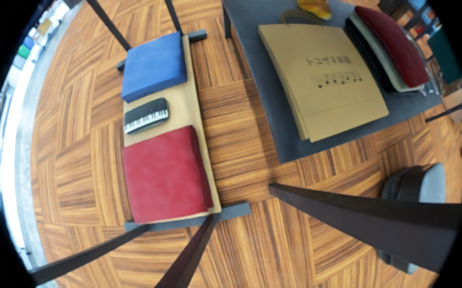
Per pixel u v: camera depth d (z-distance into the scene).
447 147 0.508
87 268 0.441
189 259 0.176
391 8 0.528
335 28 0.355
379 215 0.076
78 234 0.477
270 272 0.463
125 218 0.501
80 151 0.552
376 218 0.078
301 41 0.339
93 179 0.528
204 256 0.479
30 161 0.551
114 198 0.515
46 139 0.575
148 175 0.422
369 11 0.264
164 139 0.440
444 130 0.537
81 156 0.547
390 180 0.446
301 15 0.383
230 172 0.528
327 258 0.462
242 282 0.457
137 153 0.433
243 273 0.465
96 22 0.756
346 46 0.341
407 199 0.307
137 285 0.445
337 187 0.510
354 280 0.426
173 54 0.493
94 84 0.616
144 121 0.470
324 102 0.308
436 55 0.284
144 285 0.447
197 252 0.211
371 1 0.803
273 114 0.330
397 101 0.337
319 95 0.311
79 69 0.653
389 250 0.059
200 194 0.413
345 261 0.452
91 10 0.843
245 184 0.521
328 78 0.319
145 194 0.414
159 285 0.113
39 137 0.582
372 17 0.258
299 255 0.471
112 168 0.536
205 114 0.564
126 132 0.473
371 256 0.443
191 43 0.628
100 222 0.495
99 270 0.446
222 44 0.621
